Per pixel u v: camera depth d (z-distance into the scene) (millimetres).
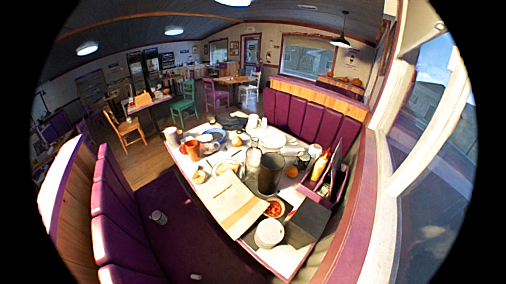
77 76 2036
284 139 943
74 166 264
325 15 1543
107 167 417
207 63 6345
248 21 3569
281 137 965
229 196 572
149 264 331
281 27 3035
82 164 334
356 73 2369
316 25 2386
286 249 394
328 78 2542
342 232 275
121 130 1477
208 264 504
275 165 587
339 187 567
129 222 412
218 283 426
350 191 441
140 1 964
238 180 631
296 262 350
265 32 3451
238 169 688
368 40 1753
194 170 661
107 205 283
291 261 355
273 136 990
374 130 727
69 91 1942
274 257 370
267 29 3348
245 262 540
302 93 1319
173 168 1585
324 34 2407
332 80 2517
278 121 1597
